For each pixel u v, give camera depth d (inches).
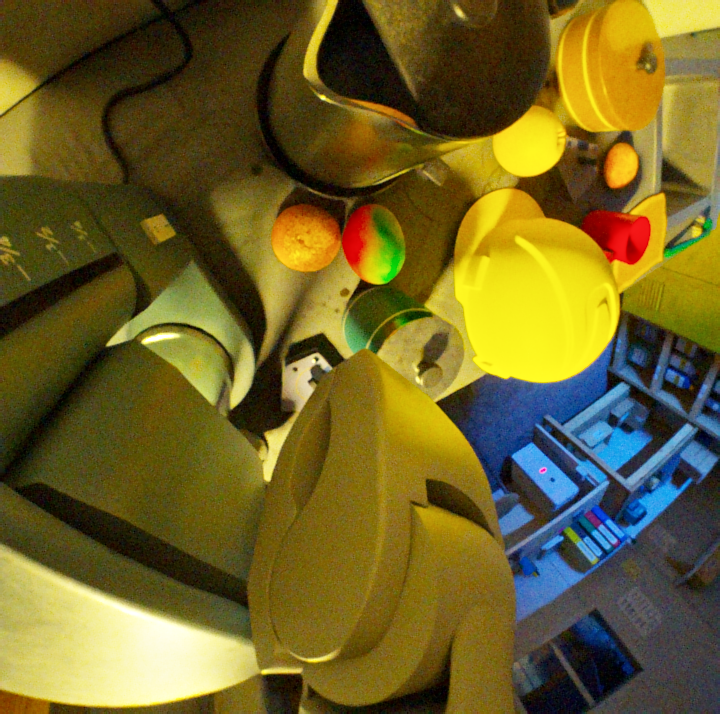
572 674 54.37
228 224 11.76
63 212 4.17
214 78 8.99
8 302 2.59
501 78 4.41
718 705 31.40
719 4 6.71
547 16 4.06
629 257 16.24
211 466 5.24
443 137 5.07
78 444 3.02
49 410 3.25
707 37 12.67
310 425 4.97
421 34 3.79
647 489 73.29
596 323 11.85
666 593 56.77
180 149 9.84
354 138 6.19
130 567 2.61
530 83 4.63
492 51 4.10
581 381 92.42
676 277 57.53
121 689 3.76
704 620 46.89
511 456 93.02
